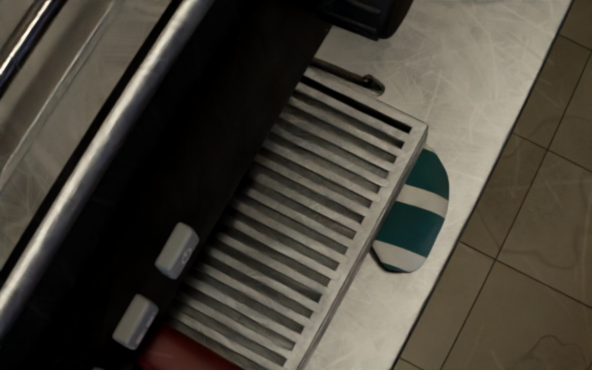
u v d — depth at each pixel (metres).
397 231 0.688
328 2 0.348
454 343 1.566
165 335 0.438
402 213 0.689
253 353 0.576
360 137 0.617
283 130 0.622
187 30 0.285
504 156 1.668
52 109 0.274
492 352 1.556
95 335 0.303
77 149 0.269
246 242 0.626
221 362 0.438
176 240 0.327
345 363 0.683
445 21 0.768
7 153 0.265
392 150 0.613
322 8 0.353
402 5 0.353
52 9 0.231
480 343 1.563
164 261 0.325
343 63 0.762
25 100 0.270
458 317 1.580
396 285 0.699
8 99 0.271
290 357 0.573
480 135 0.734
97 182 0.273
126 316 0.319
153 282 0.335
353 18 0.349
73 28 0.277
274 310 0.584
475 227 1.629
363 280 0.702
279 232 0.601
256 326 0.607
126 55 0.280
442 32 0.765
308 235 0.625
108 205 0.276
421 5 0.775
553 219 1.624
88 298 0.283
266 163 0.616
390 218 0.690
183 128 0.293
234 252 0.624
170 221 0.322
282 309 0.584
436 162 0.705
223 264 0.622
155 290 0.341
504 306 1.580
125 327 0.318
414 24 0.769
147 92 0.279
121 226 0.282
